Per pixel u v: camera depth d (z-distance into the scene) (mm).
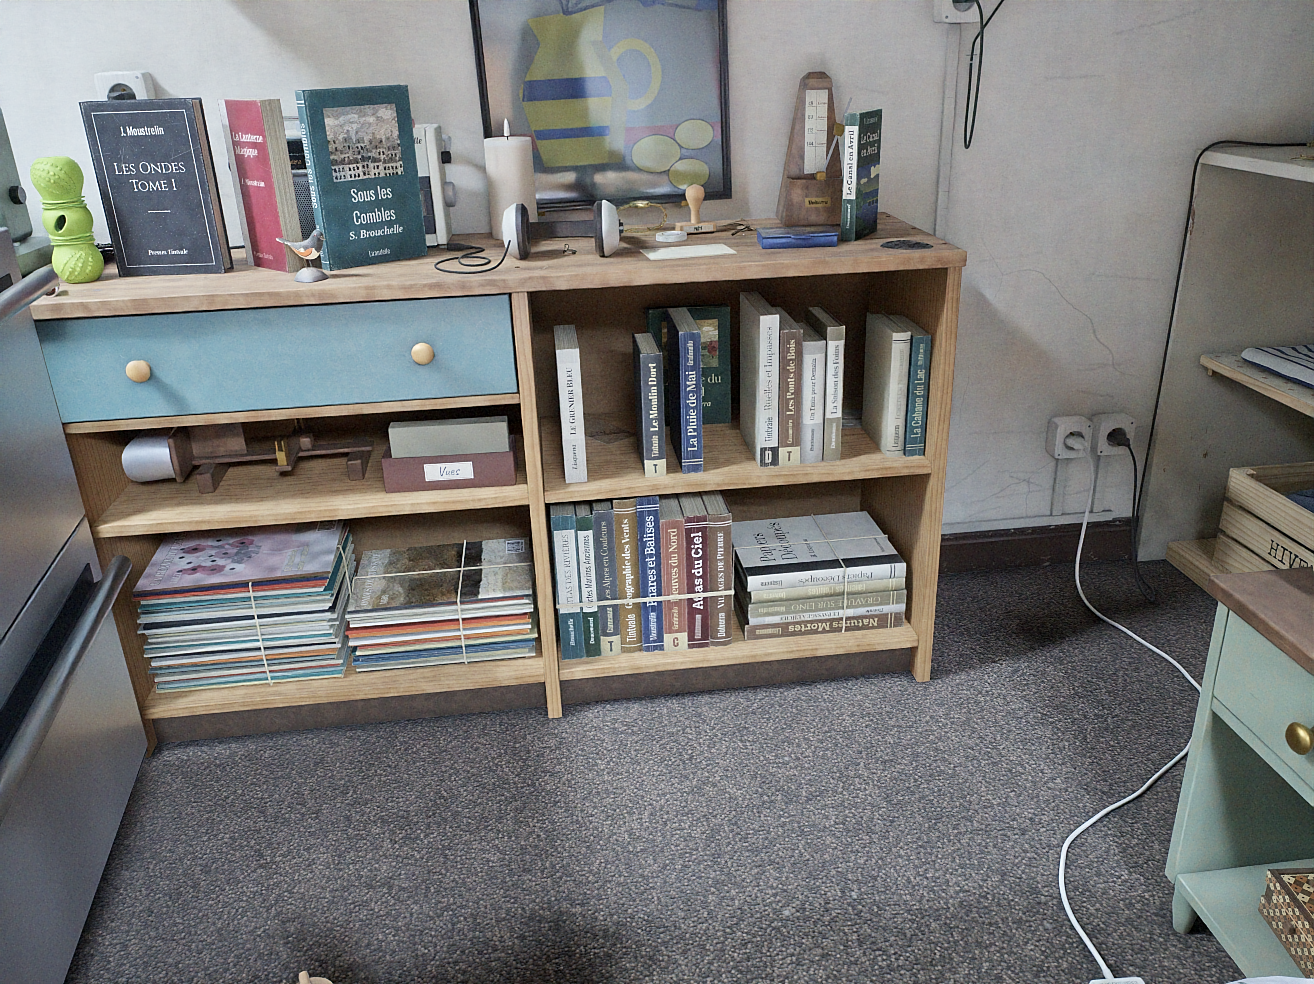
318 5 1598
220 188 1680
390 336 1431
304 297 1384
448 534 1935
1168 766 1538
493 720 1704
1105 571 2102
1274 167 1645
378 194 1492
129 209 1452
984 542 2092
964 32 1727
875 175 1588
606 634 1697
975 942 1260
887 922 1292
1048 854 1390
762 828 1452
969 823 1449
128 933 1314
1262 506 1874
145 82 1578
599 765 1589
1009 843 1411
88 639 1173
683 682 1749
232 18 1590
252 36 1603
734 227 1710
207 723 1669
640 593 1682
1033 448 2038
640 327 1829
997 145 1805
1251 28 1781
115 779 1350
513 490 1566
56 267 1439
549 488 1568
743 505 1985
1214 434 2043
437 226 1602
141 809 1529
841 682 1772
